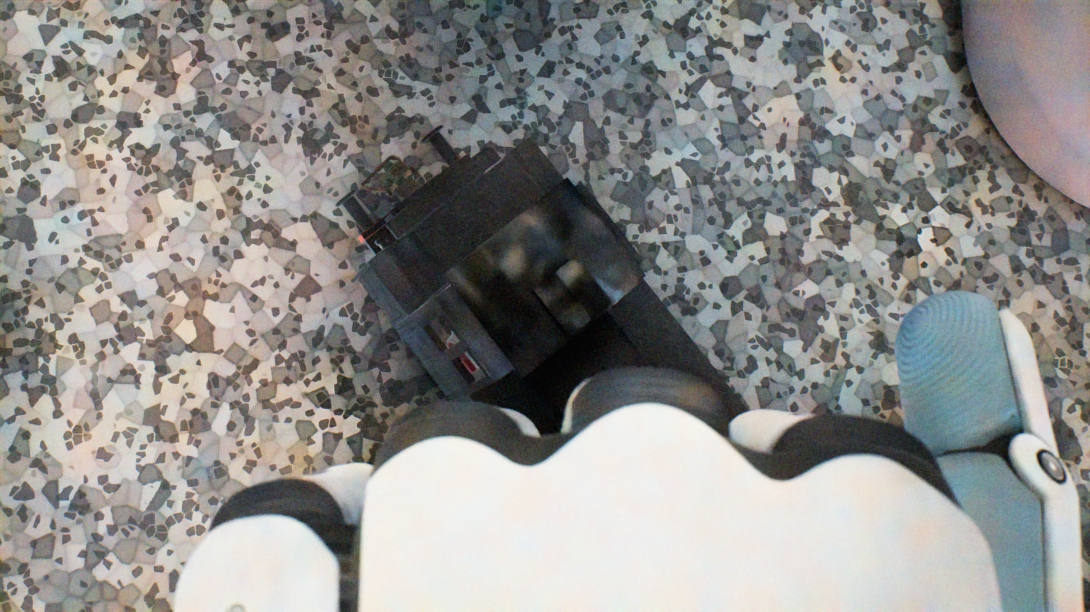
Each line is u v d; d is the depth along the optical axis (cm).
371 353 24.9
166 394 24.3
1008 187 27.5
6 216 24.7
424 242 21.6
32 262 24.6
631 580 12.4
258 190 25.4
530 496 13.3
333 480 15.4
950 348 17.5
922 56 28.0
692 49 27.3
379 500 13.5
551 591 12.5
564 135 26.5
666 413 13.7
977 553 12.8
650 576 12.4
